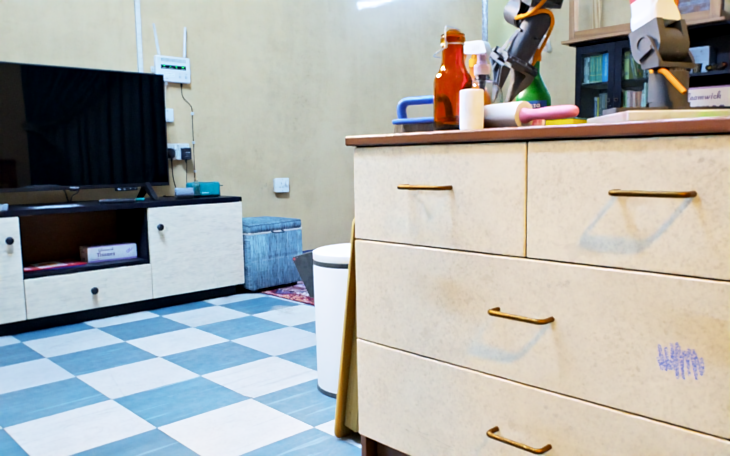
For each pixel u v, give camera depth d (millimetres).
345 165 4459
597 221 1024
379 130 4659
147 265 3062
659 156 944
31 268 2814
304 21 4124
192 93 3626
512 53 1402
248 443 1633
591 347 1052
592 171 1022
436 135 1239
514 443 1134
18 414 1844
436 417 1315
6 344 2571
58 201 3174
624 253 997
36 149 2897
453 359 1267
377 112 4632
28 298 2708
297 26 4089
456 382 1267
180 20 3542
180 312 3076
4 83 2787
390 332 1388
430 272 1289
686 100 1062
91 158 3068
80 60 3194
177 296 3237
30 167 2885
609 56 5071
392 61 4697
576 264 1064
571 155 1045
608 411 1041
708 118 887
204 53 3658
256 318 2934
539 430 1139
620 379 1021
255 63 3896
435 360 1305
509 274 1154
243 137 3878
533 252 1114
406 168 1310
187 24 3573
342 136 4420
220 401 1923
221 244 3332
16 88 2821
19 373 2209
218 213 3306
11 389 2052
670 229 943
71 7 3145
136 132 3210
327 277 1898
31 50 3037
